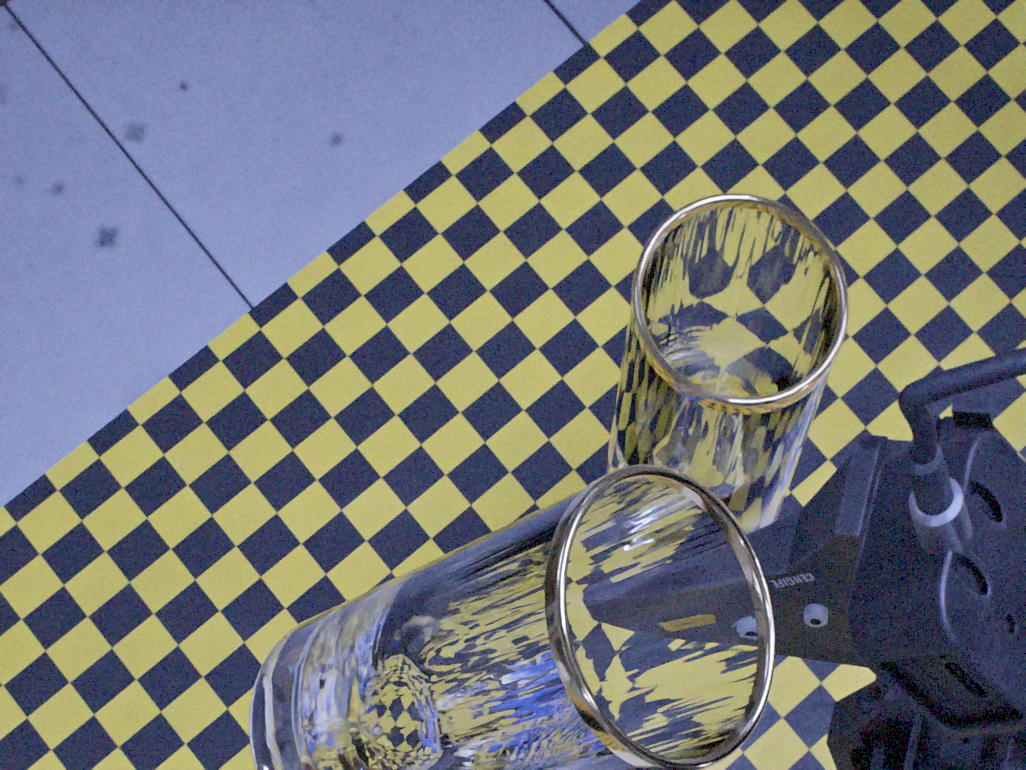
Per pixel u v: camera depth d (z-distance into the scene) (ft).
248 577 3.212
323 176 6.406
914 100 3.452
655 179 3.403
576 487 3.262
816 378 2.798
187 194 6.380
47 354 6.233
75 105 6.449
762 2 3.493
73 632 3.183
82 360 6.231
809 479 3.274
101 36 6.513
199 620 3.192
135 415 3.276
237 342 3.312
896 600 1.928
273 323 3.322
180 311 6.279
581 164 3.407
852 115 3.442
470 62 6.519
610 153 3.414
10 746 3.135
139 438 3.267
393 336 3.321
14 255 6.314
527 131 3.421
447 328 3.327
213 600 3.201
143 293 6.291
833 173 3.414
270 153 6.422
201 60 6.500
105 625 3.187
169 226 6.350
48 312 6.268
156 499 3.241
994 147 3.433
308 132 6.444
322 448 3.269
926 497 1.874
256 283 6.308
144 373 6.224
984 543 1.941
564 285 3.351
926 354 3.334
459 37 6.541
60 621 3.187
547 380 3.308
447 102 6.481
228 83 6.481
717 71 3.457
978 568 1.934
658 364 2.800
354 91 6.484
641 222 3.383
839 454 3.286
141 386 6.213
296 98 6.473
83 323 6.261
